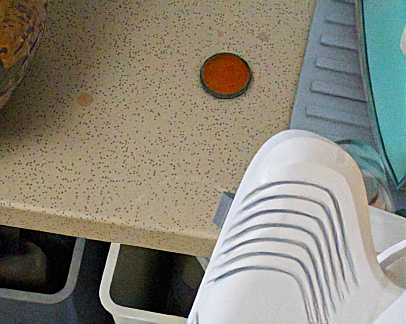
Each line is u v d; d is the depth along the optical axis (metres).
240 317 0.204
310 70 0.611
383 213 0.296
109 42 0.624
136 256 1.043
